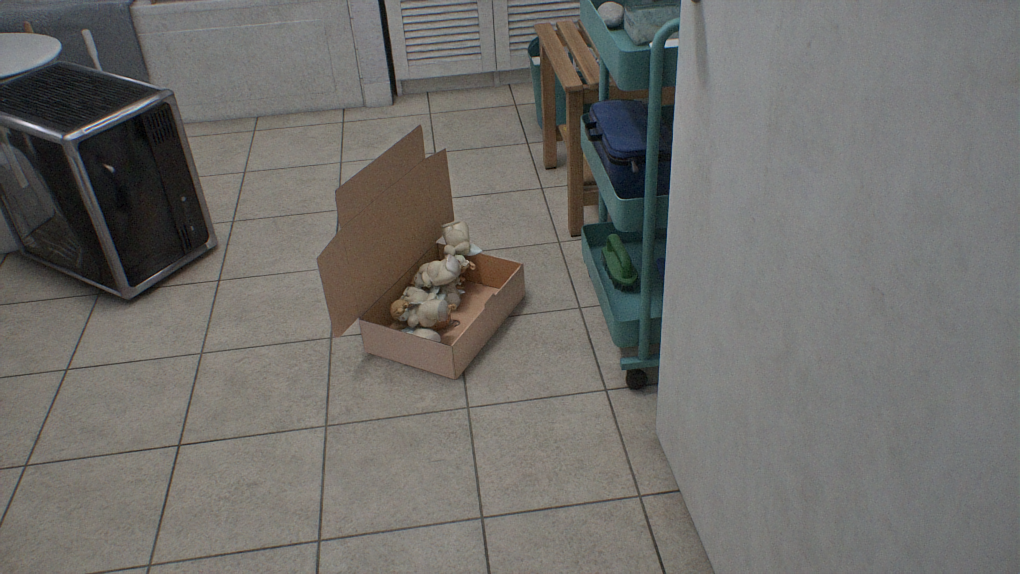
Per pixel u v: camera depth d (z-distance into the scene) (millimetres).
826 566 1091
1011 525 723
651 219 1716
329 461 1843
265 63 3114
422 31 3179
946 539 819
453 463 1821
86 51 2996
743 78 1135
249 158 2964
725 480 1433
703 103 1293
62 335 2231
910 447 858
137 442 1915
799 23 964
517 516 1704
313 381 2046
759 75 1085
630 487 1749
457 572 1609
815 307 1019
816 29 928
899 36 782
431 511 1724
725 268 1296
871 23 824
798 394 1100
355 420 1936
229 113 3202
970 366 746
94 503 1784
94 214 2157
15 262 2512
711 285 1368
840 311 960
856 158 882
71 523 1746
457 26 3188
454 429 1900
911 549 884
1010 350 693
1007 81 655
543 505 1723
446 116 3158
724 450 1417
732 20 1146
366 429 1912
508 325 2179
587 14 1794
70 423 1973
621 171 1794
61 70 2371
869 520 962
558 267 2370
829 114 925
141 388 2056
